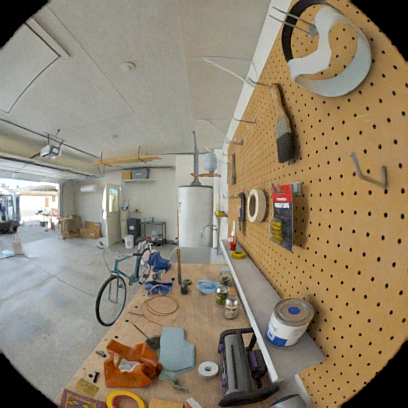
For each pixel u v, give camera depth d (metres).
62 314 0.850
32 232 3.360
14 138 0.870
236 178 0.865
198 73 0.541
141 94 1.174
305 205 0.233
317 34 0.063
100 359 0.204
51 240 3.229
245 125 0.610
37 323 0.445
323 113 0.149
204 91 0.691
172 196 4.669
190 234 1.944
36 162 1.693
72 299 1.218
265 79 0.320
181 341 0.384
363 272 0.080
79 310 1.076
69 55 0.369
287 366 0.083
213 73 0.539
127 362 0.224
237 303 0.535
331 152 0.153
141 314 0.525
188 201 1.953
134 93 1.136
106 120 1.544
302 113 0.205
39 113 0.804
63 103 0.891
